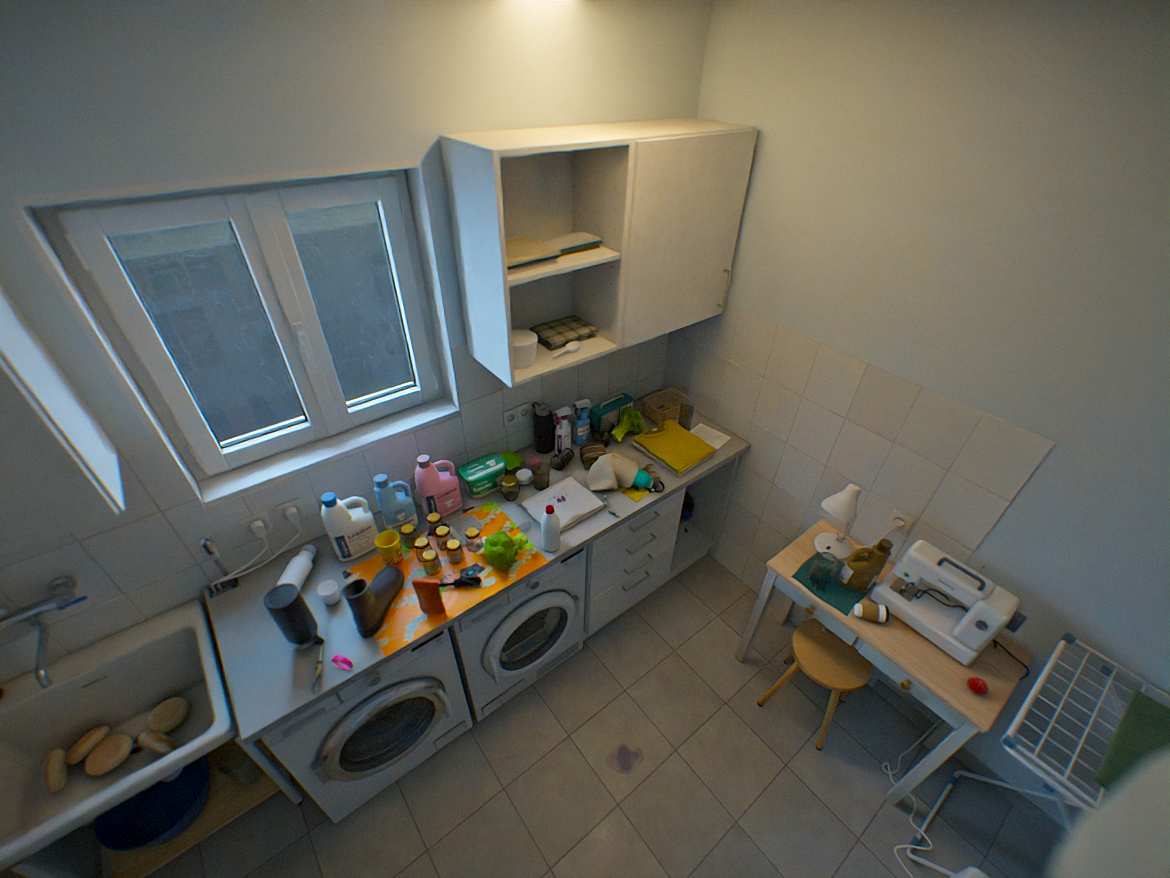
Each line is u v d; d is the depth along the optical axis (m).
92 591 1.558
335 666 1.561
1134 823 0.346
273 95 1.249
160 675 1.718
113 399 1.355
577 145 1.473
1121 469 1.452
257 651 1.592
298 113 1.295
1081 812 1.910
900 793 2.035
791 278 2.022
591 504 2.102
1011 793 2.099
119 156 1.140
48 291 1.178
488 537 1.832
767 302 2.147
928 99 1.482
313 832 1.974
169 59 1.114
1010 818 2.073
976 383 1.655
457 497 2.053
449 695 2.026
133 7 1.048
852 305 1.874
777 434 2.360
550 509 1.819
